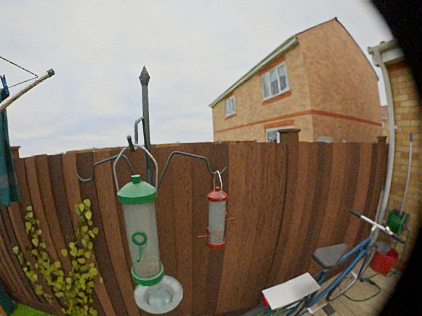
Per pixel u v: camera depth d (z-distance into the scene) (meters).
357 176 0.866
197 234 0.837
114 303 0.888
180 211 0.815
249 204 0.830
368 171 0.877
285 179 0.818
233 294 0.921
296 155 0.784
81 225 0.762
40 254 0.818
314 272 0.966
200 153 0.783
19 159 0.736
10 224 0.774
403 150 0.693
